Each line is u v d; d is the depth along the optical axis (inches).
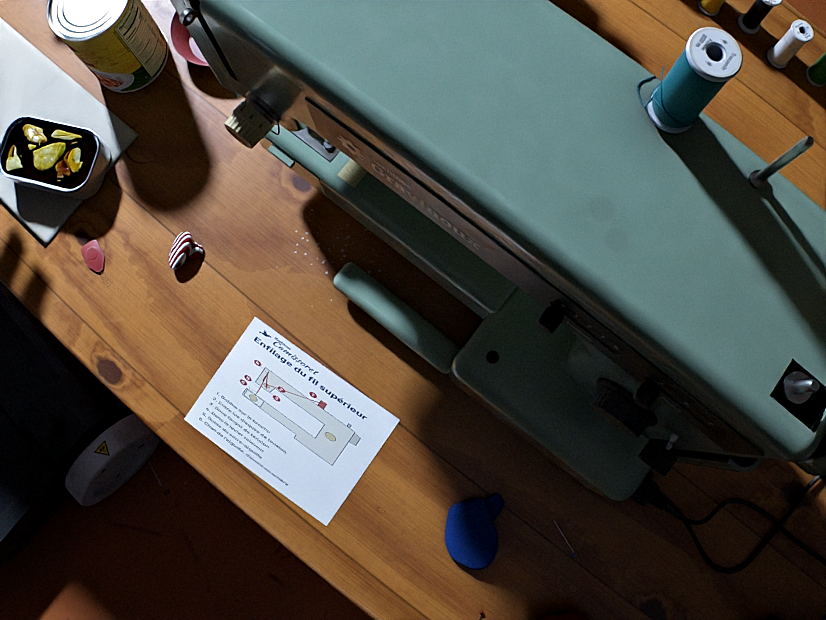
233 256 23.42
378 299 22.16
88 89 24.61
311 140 20.28
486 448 22.25
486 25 12.42
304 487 22.07
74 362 47.78
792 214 11.76
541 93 12.18
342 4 12.53
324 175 20.15
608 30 24.77
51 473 44.74
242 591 49.71
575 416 18.83
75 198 23.58
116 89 24.32
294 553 21.75
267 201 23.74
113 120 24.28
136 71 23.49
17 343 45.47
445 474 22.12
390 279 23.23
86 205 23.81
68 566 49.99
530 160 11.96
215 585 49.79
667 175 11.90
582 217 11.78
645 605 21.28
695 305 11.50
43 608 49.37
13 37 25.03
